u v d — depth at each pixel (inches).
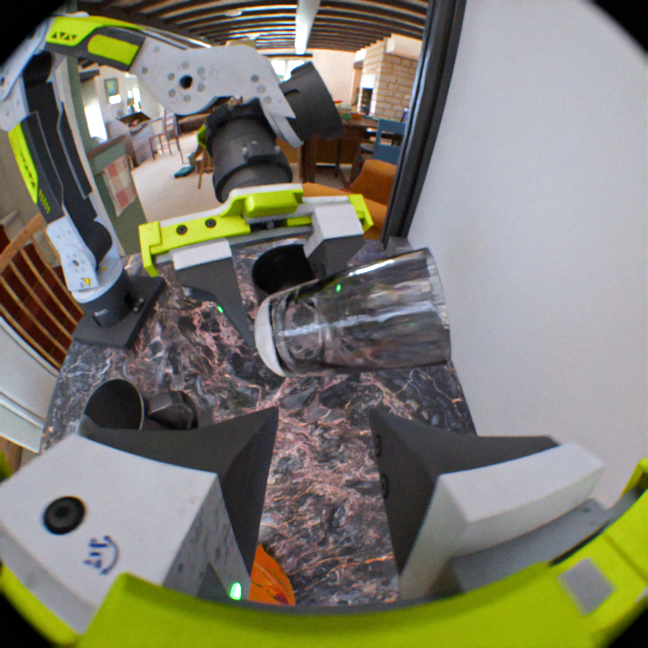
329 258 7.24
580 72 2.26
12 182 17.93
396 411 11.09
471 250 10.69
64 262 7.99
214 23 60.86
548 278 6.50
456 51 6.95
